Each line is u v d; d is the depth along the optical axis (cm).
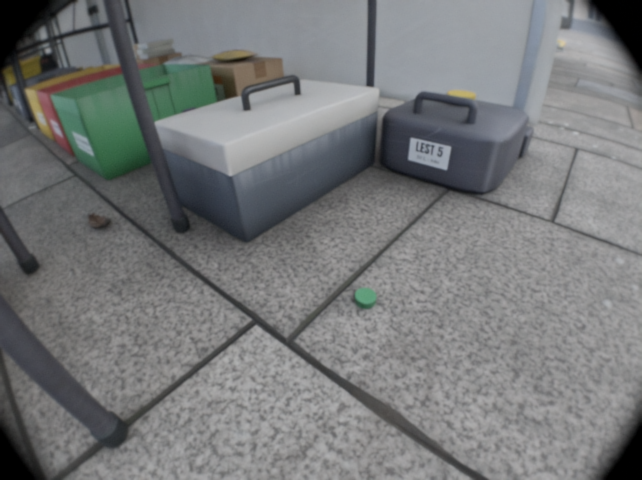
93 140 74.5
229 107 61.8
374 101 69.2
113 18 37.4
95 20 210.2
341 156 67.5
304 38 113.4
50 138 122.8
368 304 42.4
